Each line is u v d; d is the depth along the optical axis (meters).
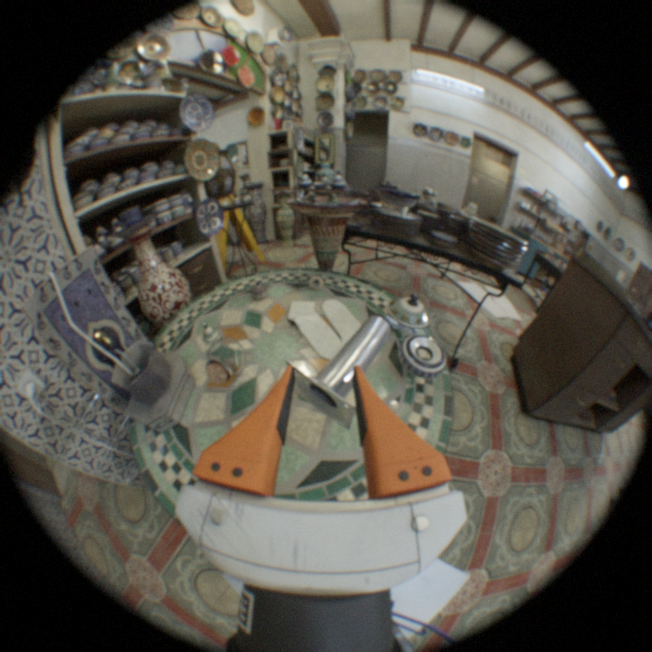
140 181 0.505
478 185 2.809
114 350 0.221
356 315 0.517
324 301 0.564
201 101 0.467
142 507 0.353
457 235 0.689
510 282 0.518
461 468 0.577
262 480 0.055
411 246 0.664
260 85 1.047
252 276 0.689
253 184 1.933
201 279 1.154
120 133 0.231
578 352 0.356
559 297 0.552
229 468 0.057
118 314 0.232
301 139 1.761
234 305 0.553
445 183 2.404
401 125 1.932
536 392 0.616
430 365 0.300
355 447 0.270
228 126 2.402
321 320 0.492
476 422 0.735
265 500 0.052
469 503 0.435
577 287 0.393
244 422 0.080
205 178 0.839
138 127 0.306
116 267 0.731
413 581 0.096
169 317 0.642
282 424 0.088
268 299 0.573
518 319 1.374
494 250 0.482
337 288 0.619
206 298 0.587
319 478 0.232
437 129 1.721
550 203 1.406
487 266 0.556
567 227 1.386
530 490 0.334
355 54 1.015
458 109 1.285
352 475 0.235
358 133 2.965
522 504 0.301
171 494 0.172
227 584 0.199
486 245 0.522
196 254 1.089
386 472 0.056
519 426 0.640
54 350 0.090
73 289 0.126
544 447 0.471
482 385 0.899
